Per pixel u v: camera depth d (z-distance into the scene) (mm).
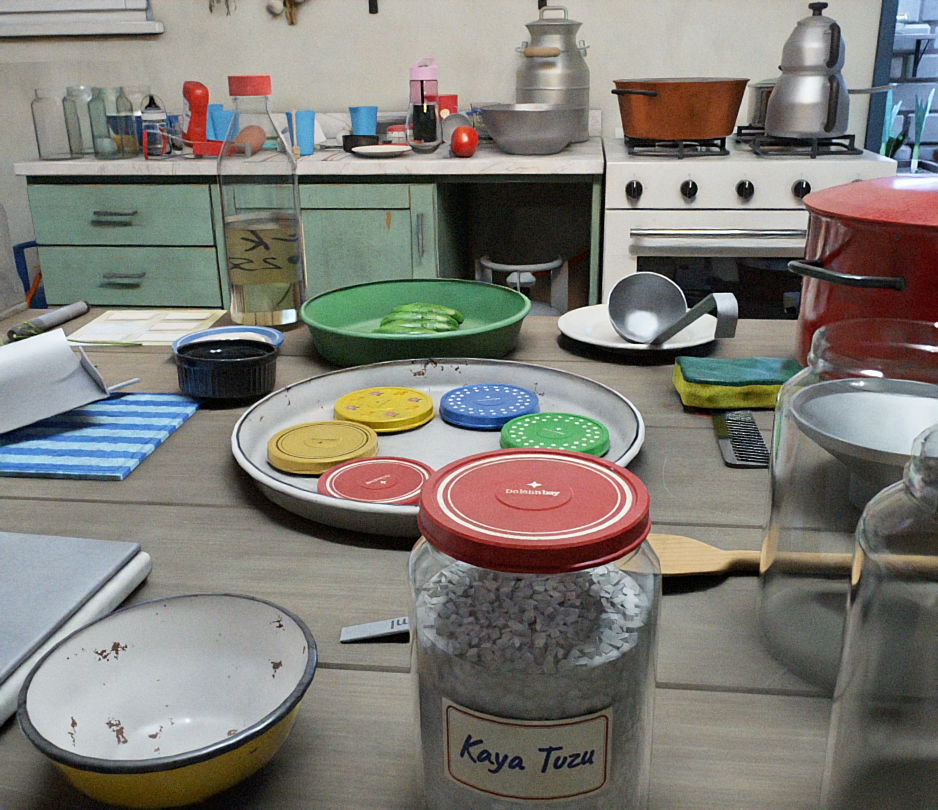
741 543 593
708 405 796
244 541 606
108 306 2373
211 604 454
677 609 524
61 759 350
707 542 595
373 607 531
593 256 2198
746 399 799
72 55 2758
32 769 415
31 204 2296
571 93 2418
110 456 726
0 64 2791
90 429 780
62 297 2370
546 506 336
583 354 964
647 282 982
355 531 611
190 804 372
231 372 820
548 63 2397
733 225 2074
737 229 2022
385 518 595
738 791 396
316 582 558
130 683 441
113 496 671
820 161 2016
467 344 903
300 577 563
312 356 977
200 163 2196
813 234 811
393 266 2250
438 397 850
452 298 1093
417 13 2608
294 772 411
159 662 450
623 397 763
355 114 2409
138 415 808
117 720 429
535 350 980
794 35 2057
